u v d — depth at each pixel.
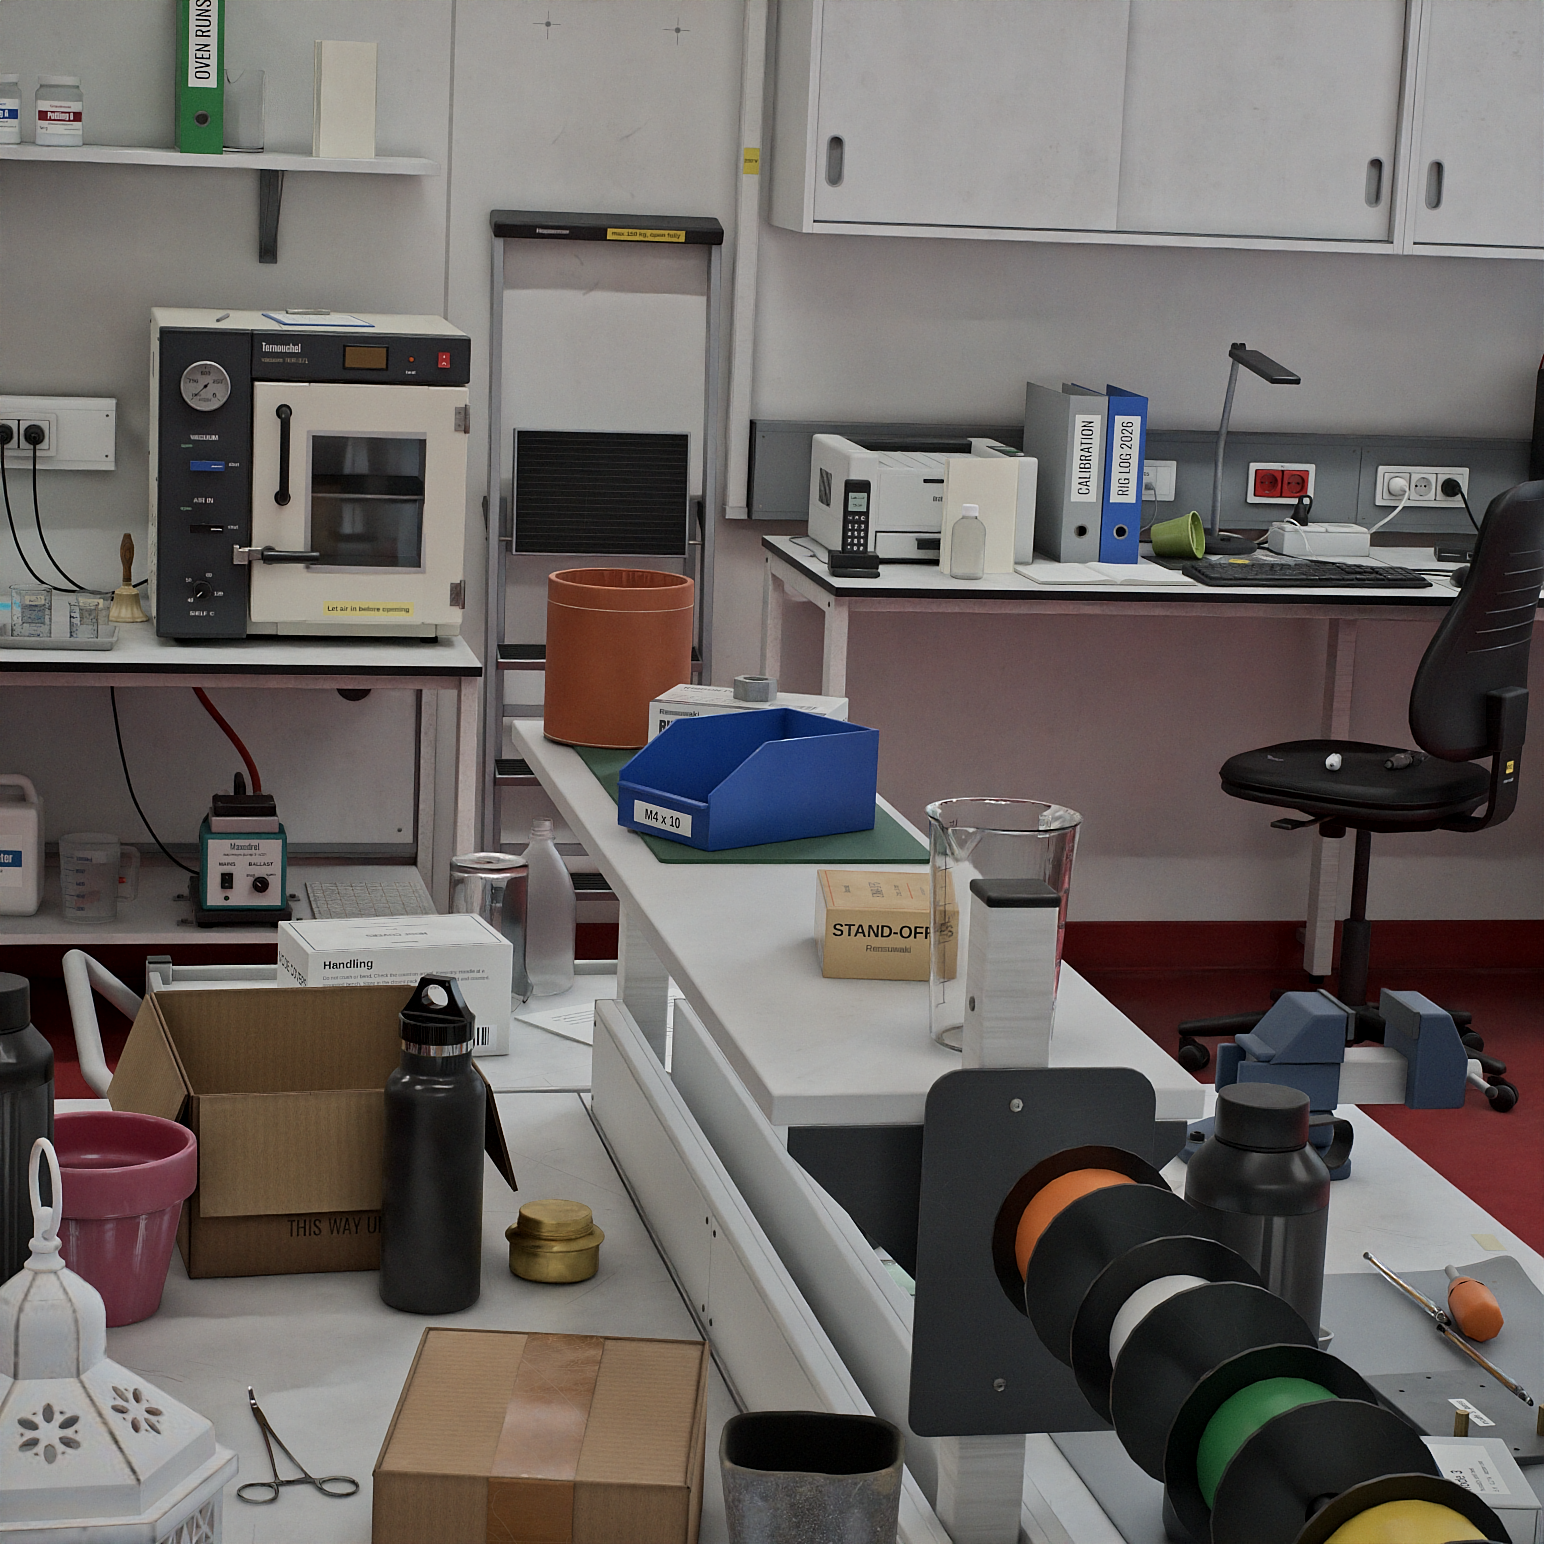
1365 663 7.440
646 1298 2.670
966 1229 1.970
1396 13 6.862
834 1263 2.503
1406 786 6.431
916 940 2.238
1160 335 7.215
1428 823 6.484
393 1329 2.581
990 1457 2.006
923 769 7.295
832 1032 2.115
